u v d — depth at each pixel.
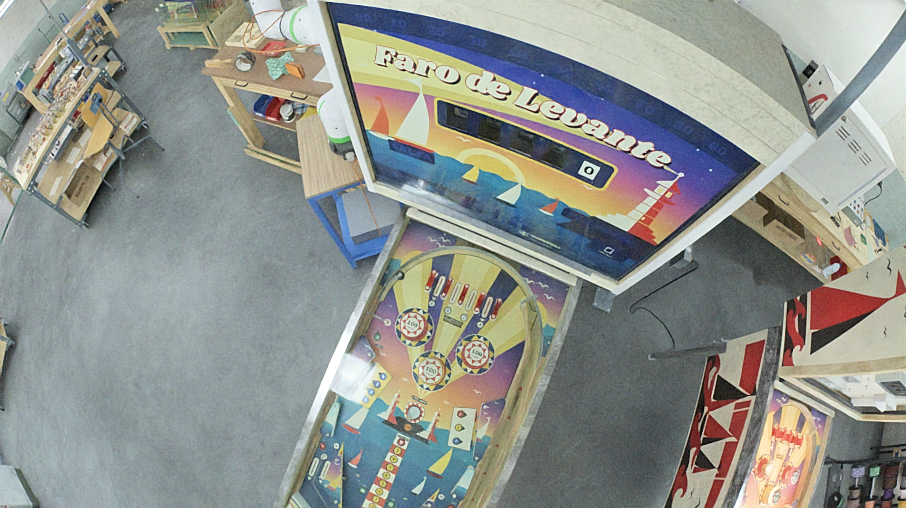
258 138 2.269
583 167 0.558
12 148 2.826
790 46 1.138
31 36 2.331
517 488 1.689
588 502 1.648
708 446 1.077
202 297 2.003
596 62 0.362
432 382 0.940
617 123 0.443
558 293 1.013
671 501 1.125
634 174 0.512
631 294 2.009
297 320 1.965
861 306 0.493
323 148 1.360
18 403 1.622
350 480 0.921
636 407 1.805
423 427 0.959
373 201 1.910
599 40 0.333
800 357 0.706
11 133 2.868
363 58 0.531
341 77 0.585
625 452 1.728
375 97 0.617
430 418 0.965
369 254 1.945
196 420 1.764
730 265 2.067
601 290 2.011
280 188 2.234
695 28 0.285
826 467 1.519
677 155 0.431
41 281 2.031
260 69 1.551
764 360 0.949
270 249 2.100
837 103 0.406
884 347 0.374
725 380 1.149
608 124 0.453
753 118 0.296
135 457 1.648
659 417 1.780
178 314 1.966
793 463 0.834
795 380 0.743
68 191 2.032
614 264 0.781
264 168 2.289
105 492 1.526
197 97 2.576
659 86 0.344
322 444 0.949
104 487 1.538
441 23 0.416
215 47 2.724
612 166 0.522
